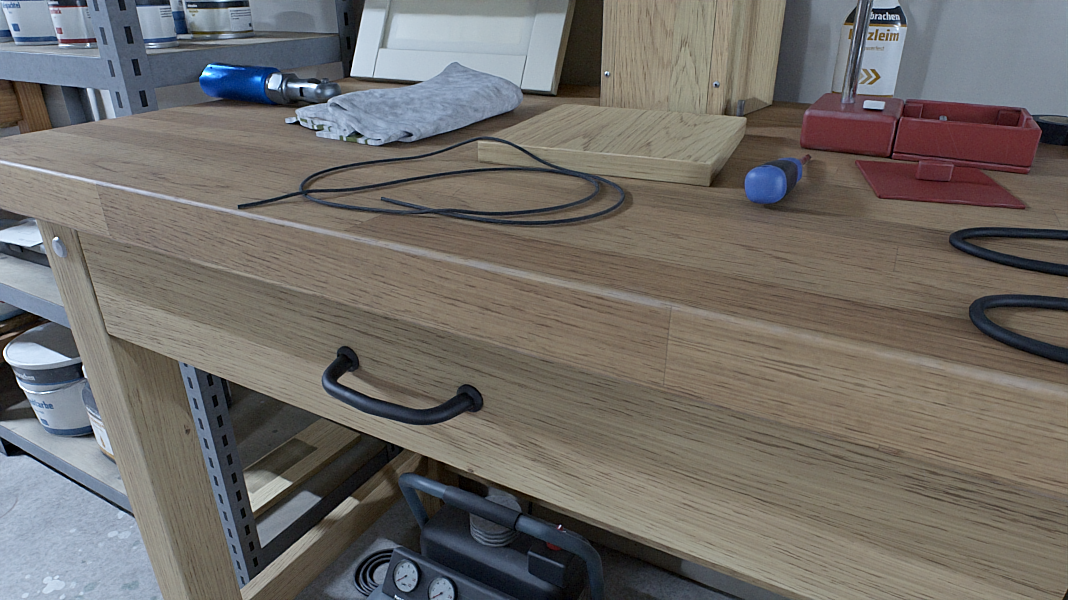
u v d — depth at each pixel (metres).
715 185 0.501
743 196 0.476
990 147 0.538
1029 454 0.264
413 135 0.623
